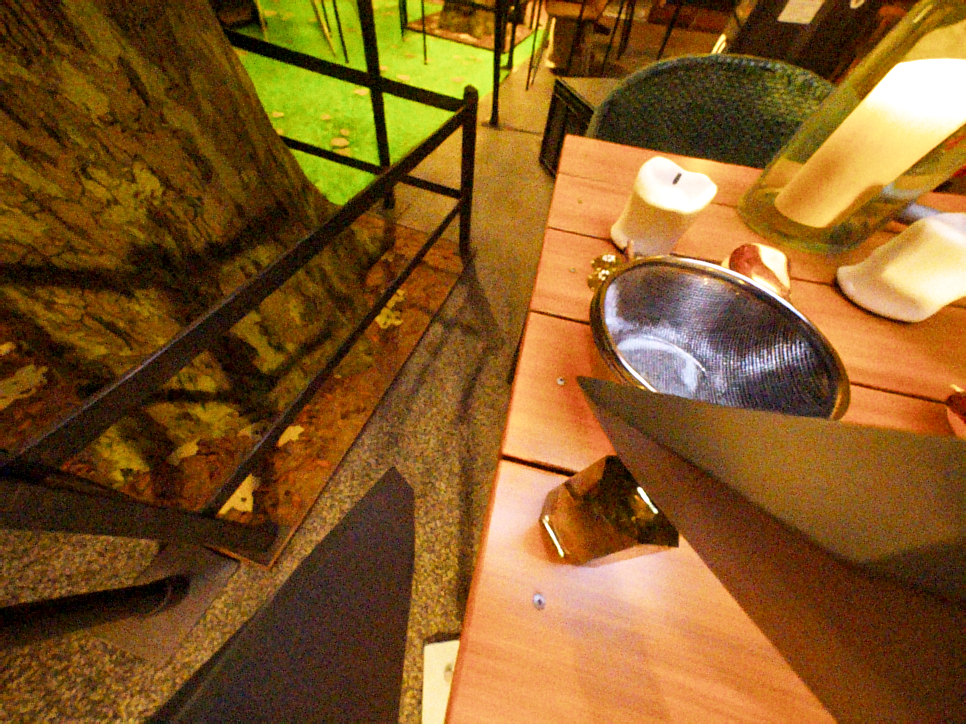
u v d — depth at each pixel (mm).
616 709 148
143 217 620
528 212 1752
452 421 1005
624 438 55
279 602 52
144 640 674
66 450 363
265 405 934
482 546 179
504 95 2760
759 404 215
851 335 310
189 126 607
